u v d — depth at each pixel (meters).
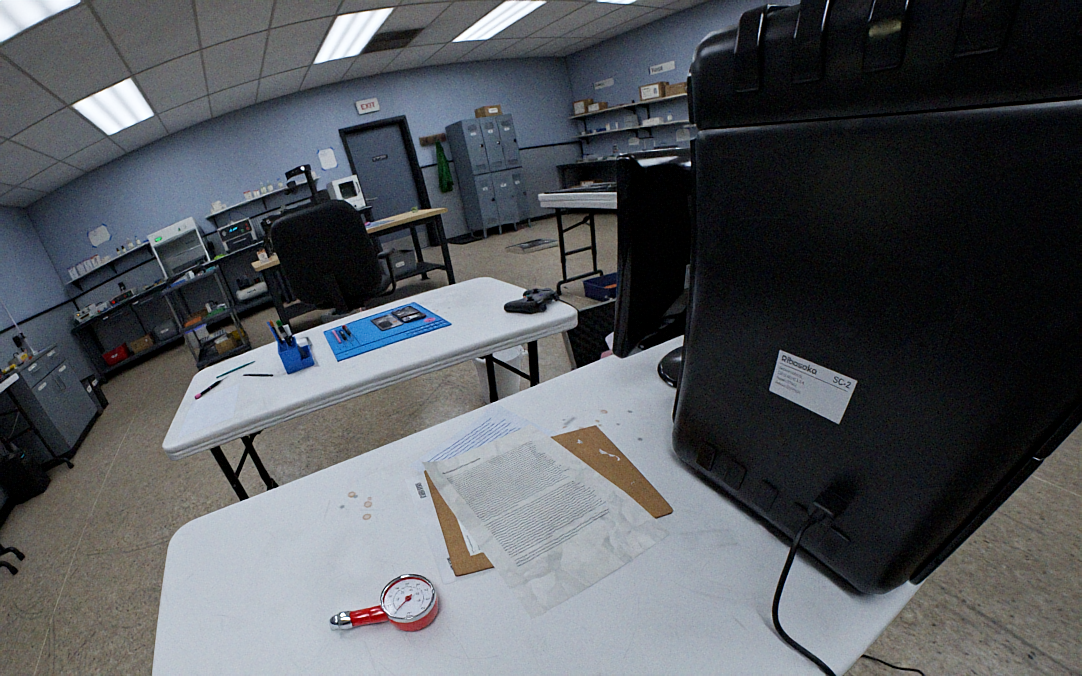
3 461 2.509
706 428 0.367
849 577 0.219
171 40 2.016
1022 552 0.362
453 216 5.514
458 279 3.744
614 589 0.362
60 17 1.293
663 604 0.325
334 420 2.128
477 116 4.534
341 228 1.868
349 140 4.748
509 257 4.014
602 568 0.385
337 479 0.676
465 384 2.020
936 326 0.120
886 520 0.179
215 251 5.079
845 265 0.165
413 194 5.336
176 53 2.231
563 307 0.983
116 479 2.415
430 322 1.151
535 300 0.985
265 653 0.441
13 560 2.008
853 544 0.211
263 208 4.940
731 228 0.246
